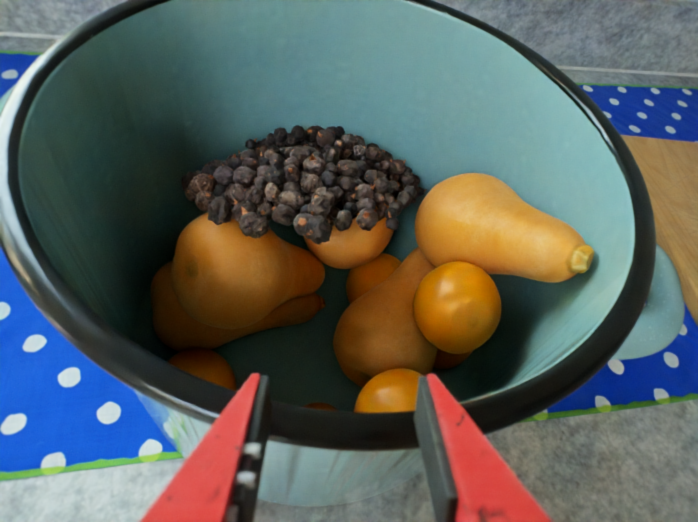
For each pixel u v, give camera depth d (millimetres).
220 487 76
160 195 320
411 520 295
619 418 359
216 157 347
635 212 201
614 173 223
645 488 330
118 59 235
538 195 286
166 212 336
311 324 360
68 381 311
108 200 262
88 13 506
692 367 396
